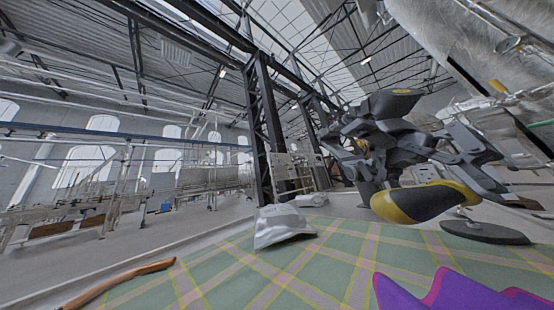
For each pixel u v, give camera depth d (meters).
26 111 7.938
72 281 0.155
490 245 0.139
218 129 16.192
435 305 0.081
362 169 0.215
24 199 6.805
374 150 0.219
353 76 12.161
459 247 0.142
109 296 0.132
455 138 0.129
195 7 3.437
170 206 5.073
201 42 4.316
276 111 3.835
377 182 0.181
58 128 2.436
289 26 8.529
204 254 0.191
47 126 2.367
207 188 4.033
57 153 8.055
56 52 6.445
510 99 0.540
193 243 0.235
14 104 7.943
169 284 0.139
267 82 4.360
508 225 0.173
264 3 7.270
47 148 7.679
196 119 14.841
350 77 13.188
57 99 8.901
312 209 0.364
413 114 1.000
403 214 0.107
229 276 0.140
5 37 5.629
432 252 0.139
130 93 2.737
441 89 14.399
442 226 0.178
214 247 0.209
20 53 6.220
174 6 3.066
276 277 0.130
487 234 0.148
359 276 0.120
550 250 0.122
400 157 0.169
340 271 0.128
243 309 0.102
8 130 7.325
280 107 15.410
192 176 5.327
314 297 0.104
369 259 0.140
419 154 0.153
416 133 0.169
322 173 4.559
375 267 0.128
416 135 0.167
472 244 0.144
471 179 0.104
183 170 5.210
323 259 0.149
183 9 3.136
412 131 0.177
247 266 0.152
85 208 2.879
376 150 0.213
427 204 0.107
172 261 0.175
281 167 2.756
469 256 0.128
